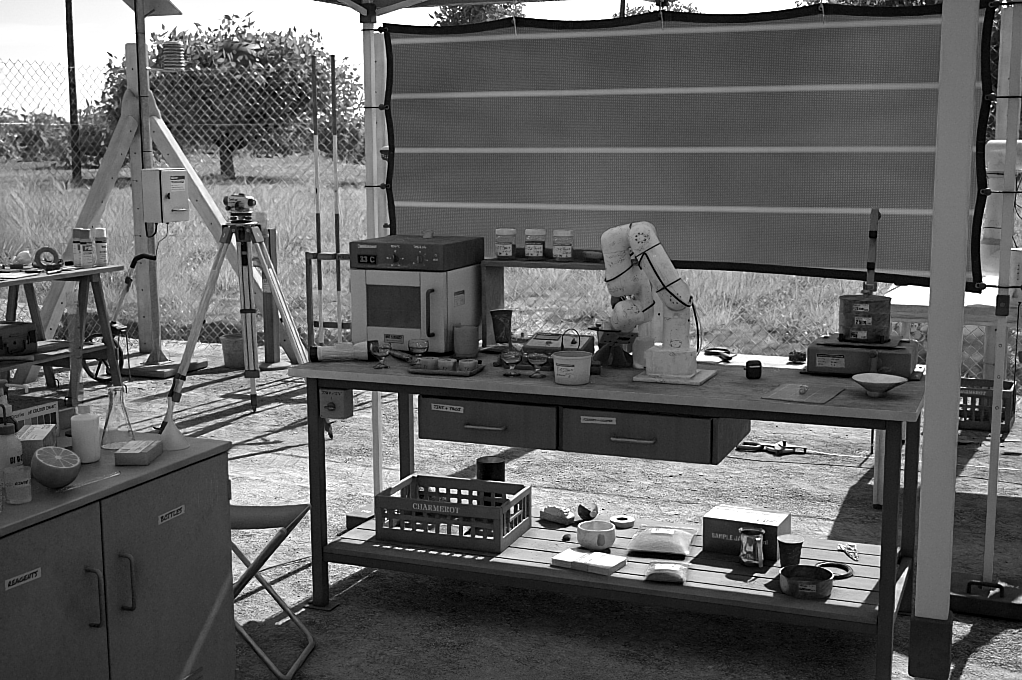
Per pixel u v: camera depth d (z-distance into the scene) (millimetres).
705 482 5709
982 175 3994
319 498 4123
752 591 3719
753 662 3736
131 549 2818
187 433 6723
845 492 5536
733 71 4221
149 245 8431
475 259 4411
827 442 6448
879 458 5258
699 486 5643
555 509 4386
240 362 8683
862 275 4170
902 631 3966
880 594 3487
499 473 4431
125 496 2789
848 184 4140
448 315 4231
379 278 4270
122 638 2805
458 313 4303
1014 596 4089
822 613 3559
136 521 2829
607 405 3711
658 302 7807
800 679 3616
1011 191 3961
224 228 6572
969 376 8474
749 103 4209
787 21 4151
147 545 2869
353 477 5823
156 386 8032
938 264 1252
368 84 4735
